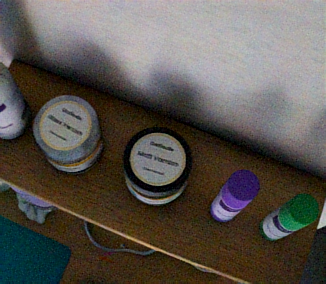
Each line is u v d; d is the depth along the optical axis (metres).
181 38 0.314
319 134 0.360
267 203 0.426
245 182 0.332
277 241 0.415
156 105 0.439
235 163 0.438
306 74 0.292
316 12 0.234
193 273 0.826
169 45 0.329
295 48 0.272
